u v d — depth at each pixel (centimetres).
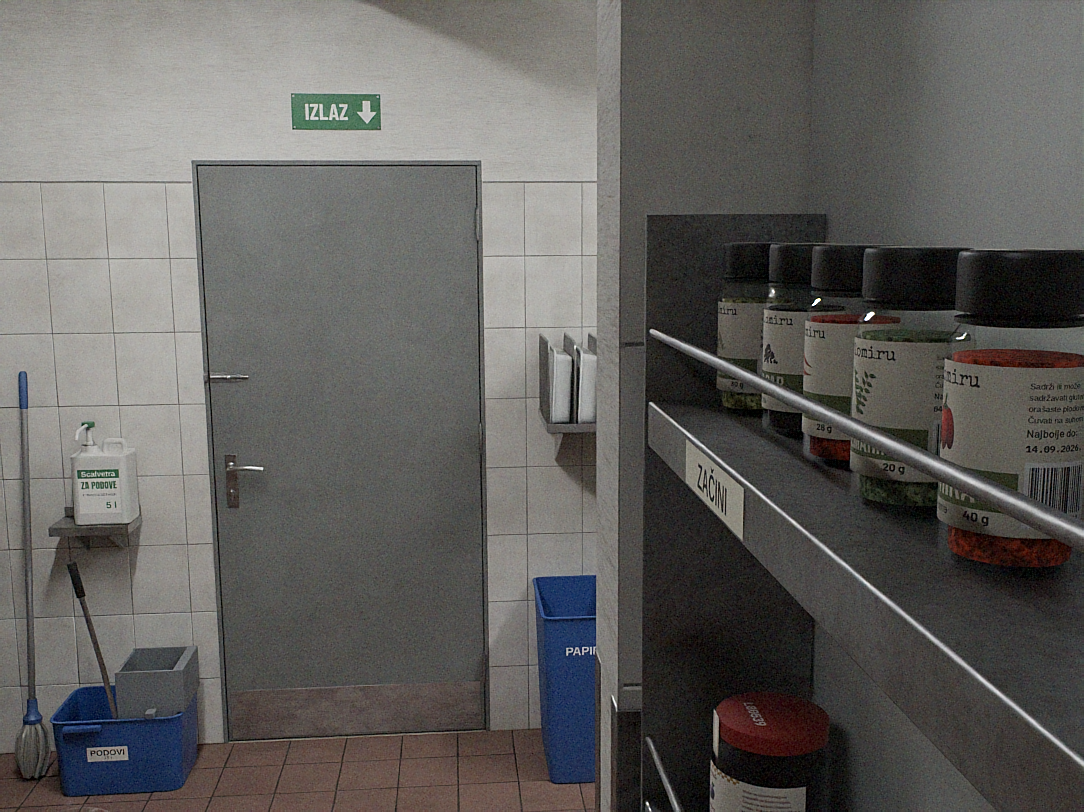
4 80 365.9
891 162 62.1
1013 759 25.7
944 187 55.5
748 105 75.8
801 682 76.8
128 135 371.9
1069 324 33.5
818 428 51.4
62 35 365.2
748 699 69.7
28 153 370.1
